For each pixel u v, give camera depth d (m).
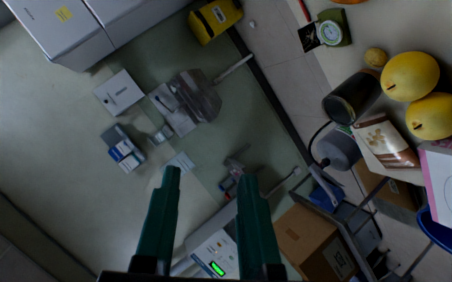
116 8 1.312
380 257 2.732
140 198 2.123
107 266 2.101
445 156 0.342
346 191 2.482
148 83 2.018
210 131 2.256
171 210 0.128
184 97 2.033
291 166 2.612
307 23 0.510
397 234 2.131
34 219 1.853
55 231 1.918
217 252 2.149
